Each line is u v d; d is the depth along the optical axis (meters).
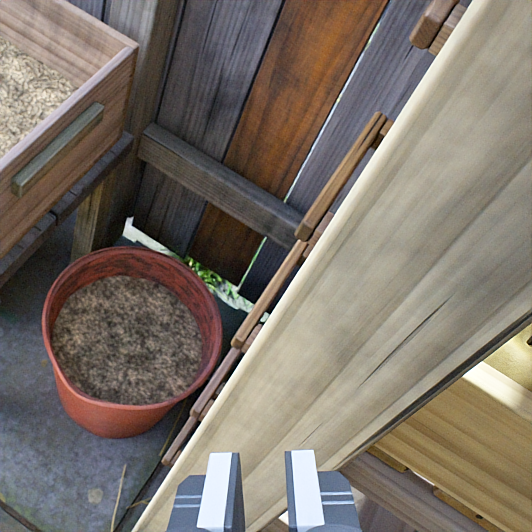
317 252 0.168
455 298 0.152
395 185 0.140
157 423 1.391
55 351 1.233
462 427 0.248
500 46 0.111
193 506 0.155
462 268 0.145
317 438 0.223
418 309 0.160
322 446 0.224
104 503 1.293
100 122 1.013
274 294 0.724
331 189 0.555
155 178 1.422
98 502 1.292
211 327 1.259
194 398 1.433
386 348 0.175
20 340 1.429
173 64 1.193
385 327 0.170
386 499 0.298
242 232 1.389
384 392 0.188
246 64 1.111
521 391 0.231
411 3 0.907
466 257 0.143
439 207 0.138
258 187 1.273
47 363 1.414
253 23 1.054
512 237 0.134
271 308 1.505
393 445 0.278
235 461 0.166
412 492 0.290
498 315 0.149
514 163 0.124
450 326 0.158
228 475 0.159
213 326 1.251
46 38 1.111
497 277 0.142
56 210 1.094
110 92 1.034
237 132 1.218
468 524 0.287
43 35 1.110
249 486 0.275
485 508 0.273
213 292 1.531
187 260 1.588
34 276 1.511
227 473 0.160
